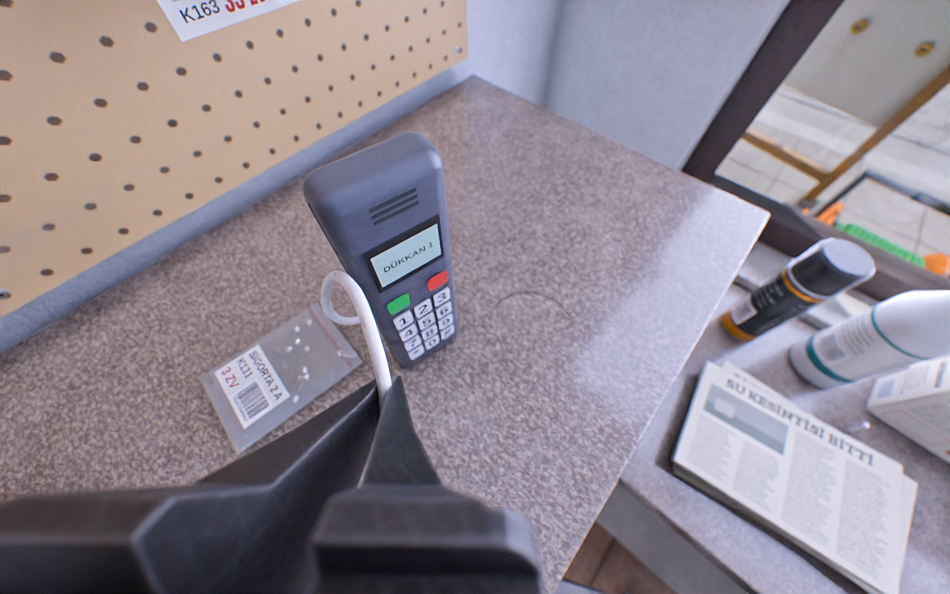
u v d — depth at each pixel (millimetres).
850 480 444
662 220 311
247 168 298
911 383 482
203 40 229
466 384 232
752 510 427
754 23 412
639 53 511
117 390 227
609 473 205
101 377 232
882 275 565
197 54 231
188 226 309
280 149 310
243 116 273
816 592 409
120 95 215
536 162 351
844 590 410
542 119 390
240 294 267
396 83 364
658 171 346
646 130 577
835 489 439
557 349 246
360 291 121
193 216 307
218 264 281
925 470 478
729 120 565
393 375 235
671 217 314
